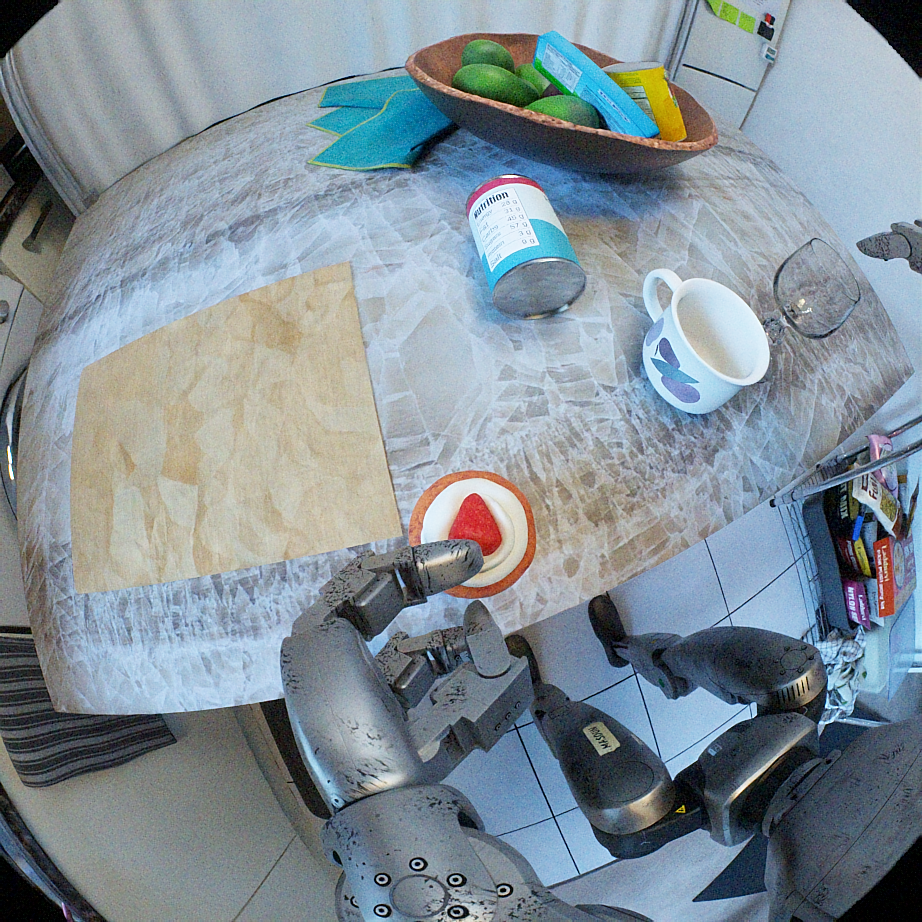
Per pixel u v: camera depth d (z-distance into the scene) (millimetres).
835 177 546
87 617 253
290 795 782
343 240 357
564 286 293
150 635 254
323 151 406
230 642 257
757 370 241
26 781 110
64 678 231
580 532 282
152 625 257
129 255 373
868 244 121
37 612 248
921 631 527
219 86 396
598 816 260
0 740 119
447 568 189
